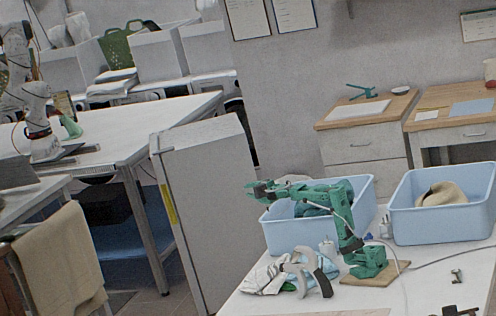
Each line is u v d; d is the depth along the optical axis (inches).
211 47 217.85
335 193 91.27
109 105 227.42
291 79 184.49
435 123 152.55
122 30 242.74
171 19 243.26
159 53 222.23
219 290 165.85
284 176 193.51
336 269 95.61
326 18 176.54
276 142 192.15
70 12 249.77
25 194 140.06
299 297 92.66
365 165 168.52
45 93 170.18
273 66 184.12
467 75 174.92
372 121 163.58
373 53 177.55
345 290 92.46
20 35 170.51
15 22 170.36
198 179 156.77
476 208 95.67
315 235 102.21
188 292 180.26
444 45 173.25
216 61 219.28
